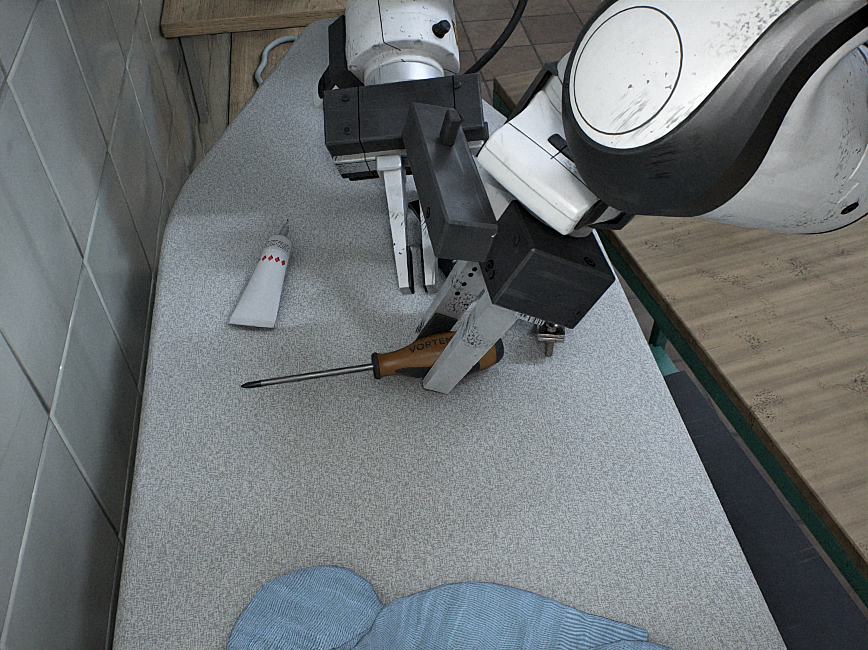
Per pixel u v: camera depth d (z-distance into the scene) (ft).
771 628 1.527
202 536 1.672
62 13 2.134
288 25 3.485
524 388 1.931
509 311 1.693
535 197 1.369
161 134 3.197
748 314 2.544
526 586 1.587
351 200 2.443
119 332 2.306
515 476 1.762
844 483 2.116
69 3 2.204
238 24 3.449
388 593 1.581
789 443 2.205
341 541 1.660
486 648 1.479
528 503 1.715
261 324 2.066
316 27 3.216
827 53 0.924
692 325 2.515
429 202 1.502
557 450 1.807
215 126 4.724
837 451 2.185
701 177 1.008
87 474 1.910
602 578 1.597
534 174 1.362
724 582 1.587
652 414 1.873
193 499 1.733
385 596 1.577
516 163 1.369
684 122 0.977
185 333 2.071
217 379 1.964
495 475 1.764
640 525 1.676
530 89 1.521
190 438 1.844
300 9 3.468
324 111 1.993
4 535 1.449
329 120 1.984
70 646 1.688
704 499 1.716
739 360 2.413
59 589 1.667
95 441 1.993
